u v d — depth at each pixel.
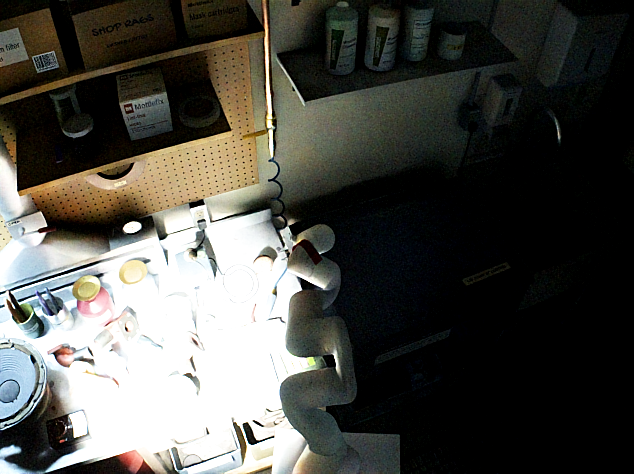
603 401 2.746
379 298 1.920
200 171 1.825
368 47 1.555
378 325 1.858
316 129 1.939
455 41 1.609
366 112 1.972
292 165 2.027
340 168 2.144
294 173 2.063
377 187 2.324
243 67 1.586
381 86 1.566
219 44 1.255
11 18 0.998
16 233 1.517
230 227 2.077
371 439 1.770
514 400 2.732
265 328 1.852
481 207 2.196
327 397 1.240
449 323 1.877
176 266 1.985
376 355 1.929
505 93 2.034
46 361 1.728
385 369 2.063
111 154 1.374
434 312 1.901
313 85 1.545
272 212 2.178
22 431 1.564
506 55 1.710
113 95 1.469
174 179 1.803
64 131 1.278
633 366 2.874
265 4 1.429
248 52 1.553
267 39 1.517
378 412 2.482
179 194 1.862
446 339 2.084
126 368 1.741
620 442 2.616
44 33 1.055
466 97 2.115
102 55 1.157
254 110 1.764
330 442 1.288
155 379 1.727
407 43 1.600
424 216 2.149
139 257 1.844
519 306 2.368
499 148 2.451
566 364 2.864
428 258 2.033
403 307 1.905
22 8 1.019
